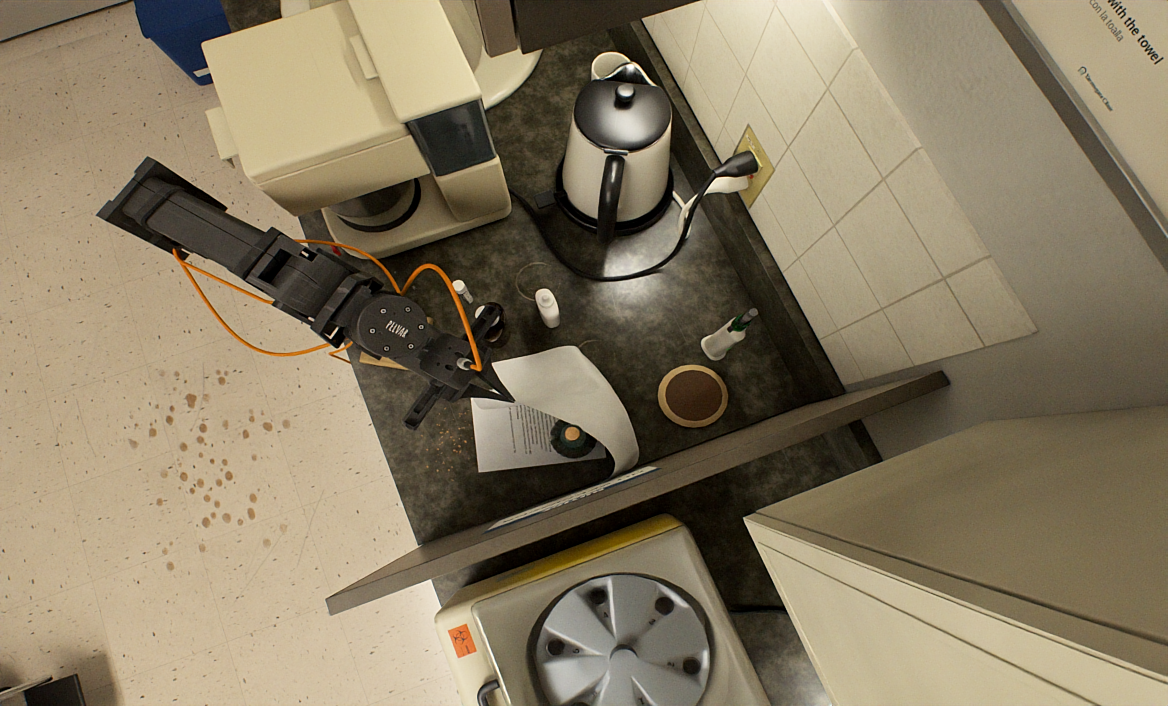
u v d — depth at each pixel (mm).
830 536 361
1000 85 385
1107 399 406
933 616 241
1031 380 465
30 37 2068
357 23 632
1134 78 305
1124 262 356
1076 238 379
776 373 876
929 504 344
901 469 464
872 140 517
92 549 1688
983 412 534
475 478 845
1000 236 436
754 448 548
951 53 410
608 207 734
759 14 598
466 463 849
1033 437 410
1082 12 315
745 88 685
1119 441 328
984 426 511
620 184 727
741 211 826
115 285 1863
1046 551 226
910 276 545
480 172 763
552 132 965
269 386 1791
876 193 542
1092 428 376
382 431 860
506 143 961
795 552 398
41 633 1638
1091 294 385
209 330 1830
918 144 473
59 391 1789
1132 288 358
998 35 372
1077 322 404
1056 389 445
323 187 673
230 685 1609
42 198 1930
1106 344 390
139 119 1993
